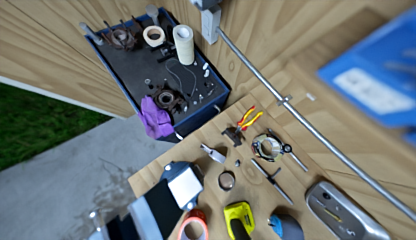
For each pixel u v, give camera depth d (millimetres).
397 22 133
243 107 529
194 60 643
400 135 160
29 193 1183
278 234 390
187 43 511
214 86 608
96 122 1362
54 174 1220
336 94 172
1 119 1245
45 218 1142
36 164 1238
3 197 1175
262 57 397
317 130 393
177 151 464
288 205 438
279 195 445
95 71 790
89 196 1182
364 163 354
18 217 1144
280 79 389
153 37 670
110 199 1180
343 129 335
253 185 447
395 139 159
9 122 1317
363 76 149
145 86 591
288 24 296
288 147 483
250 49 418
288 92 393
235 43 461
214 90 603
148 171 441
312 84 179
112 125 1359
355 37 198
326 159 438
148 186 428
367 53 186
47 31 584
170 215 292
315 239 421
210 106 613
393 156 167
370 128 163
